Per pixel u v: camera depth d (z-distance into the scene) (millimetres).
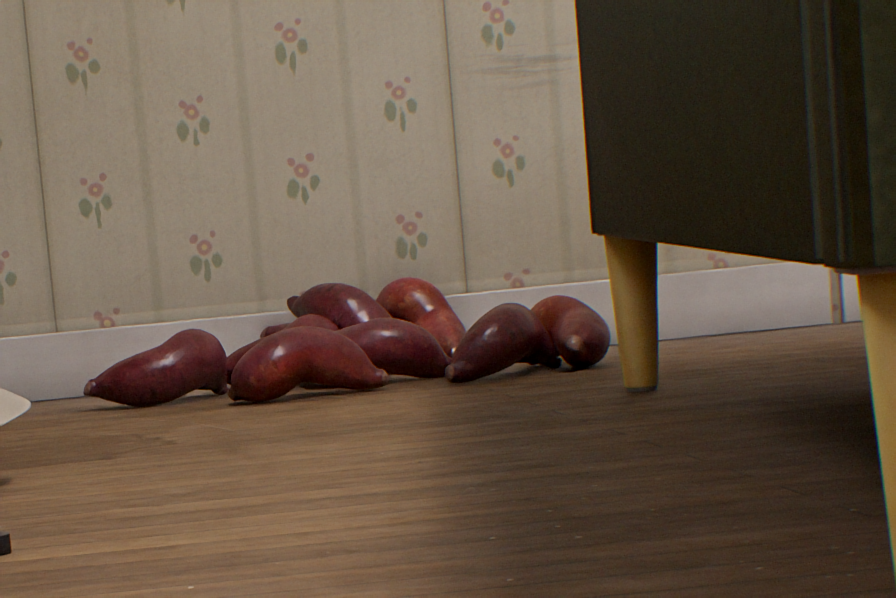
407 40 2930
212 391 2740
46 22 2909
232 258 2952
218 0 2915
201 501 1690
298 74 2929
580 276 2972
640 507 1435
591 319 2627
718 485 1504
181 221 2944
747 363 2484
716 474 1561
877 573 1121
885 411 904
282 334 2567
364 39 2928
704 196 1308
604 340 2622
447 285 2967
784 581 1123
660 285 2966
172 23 2916
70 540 1539
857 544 1213
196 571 1343
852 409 1901
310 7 2921
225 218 2946
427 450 1898
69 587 1328
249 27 2920
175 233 2945
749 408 1992
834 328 2908
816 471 1527
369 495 1629
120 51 2917
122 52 2917
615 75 1842
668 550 1254
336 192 2948
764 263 2980
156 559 1409
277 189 2944
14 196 2932
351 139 2941
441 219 2957
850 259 882
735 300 2972
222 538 1476
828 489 1435
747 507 1390
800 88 945
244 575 1310
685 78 1354
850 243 882
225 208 2944
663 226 1556
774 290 2973
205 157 2936
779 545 1235
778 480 1500
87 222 2939
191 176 2938
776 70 1005
